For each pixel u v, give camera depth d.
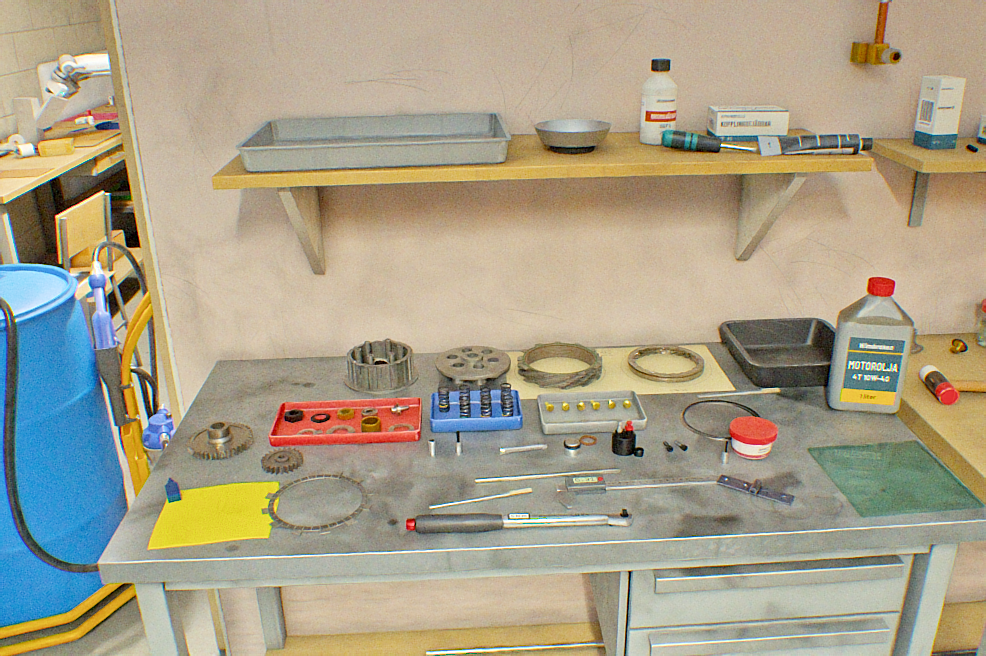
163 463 1.305
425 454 1.319
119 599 2.242
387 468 1.283
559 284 1.634
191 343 1.643
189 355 1.652
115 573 1.087
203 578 1.096
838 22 1.471
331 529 1.142
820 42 1.483
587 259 1.618
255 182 1.252
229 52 1.441
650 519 1.149
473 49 1.461
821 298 1.673
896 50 1.388
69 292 2.052
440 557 1.101
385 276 1.611
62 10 4.936
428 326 1.654
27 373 1.932
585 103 1.505
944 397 1.426
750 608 1.241
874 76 1.510
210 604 2.096
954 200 1.608
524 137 1.489
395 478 1.257
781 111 1.400
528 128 1.517
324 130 1.485
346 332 1.650
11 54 4.339
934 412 1.407
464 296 1.634
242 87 1.465
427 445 1.344
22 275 2.148
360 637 1.900
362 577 1.163
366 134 1.492
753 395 1.480
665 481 1.227
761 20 1.464
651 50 1.475
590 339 1.682
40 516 2.028
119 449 3.123
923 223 1.623
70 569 2.068
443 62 1.466
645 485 1.218
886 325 1.344
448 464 1.290
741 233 1.586
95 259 2.221
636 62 1.482
